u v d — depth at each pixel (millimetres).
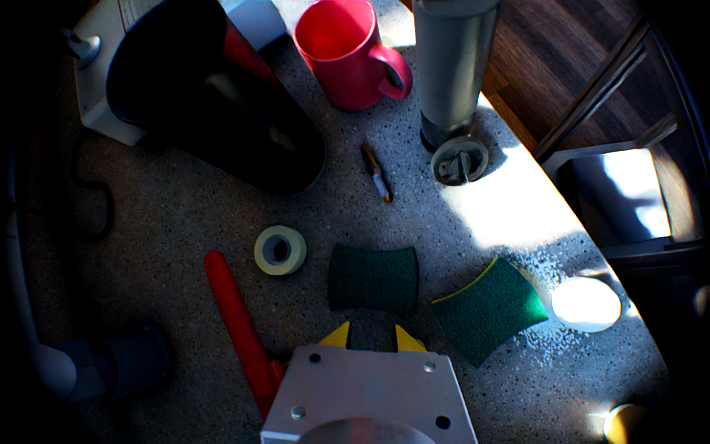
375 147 358
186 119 188
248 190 385
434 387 145
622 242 842
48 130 506
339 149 367
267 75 234
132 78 218
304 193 367
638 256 535
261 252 345
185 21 220
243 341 277
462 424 123
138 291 397
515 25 1287
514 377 286
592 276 285
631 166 869
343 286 310
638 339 265
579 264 290
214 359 356
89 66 352
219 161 253
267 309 353
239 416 338
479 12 146
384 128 359
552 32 1245
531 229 306
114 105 195
